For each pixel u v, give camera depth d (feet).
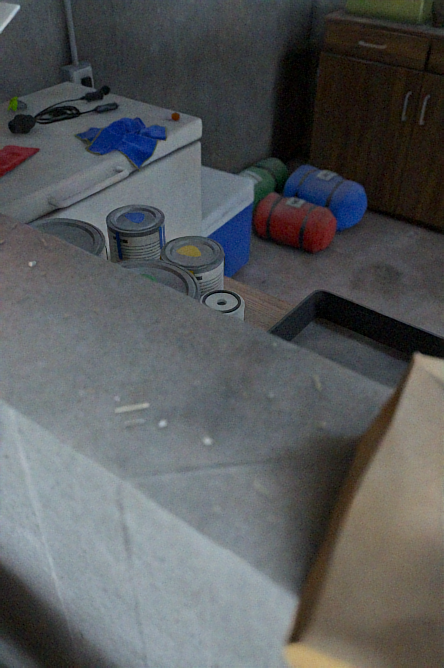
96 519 1.569
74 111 5.964
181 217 6.226
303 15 10.386
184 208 6.209
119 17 7.246
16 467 1.735
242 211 8.333
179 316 1.838
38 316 1.833
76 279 1.985
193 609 1.486
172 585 1.489
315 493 1.349
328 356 3.431
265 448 1.447
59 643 2.509
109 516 1.507
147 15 7.585
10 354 1.699
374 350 3.474
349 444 1.458
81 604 2.036
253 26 9.390
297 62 10.798
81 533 1.689
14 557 2.247
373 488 1.105
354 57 9.106
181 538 1.327
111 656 2.137
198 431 1.486
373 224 9.984
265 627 1.300
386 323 3.439
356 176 9.997
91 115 5.884
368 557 1.014
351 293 8.484
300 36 10.558
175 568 1.426
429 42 8.368
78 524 1.667
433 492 1.113
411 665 0.882
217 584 1.335
